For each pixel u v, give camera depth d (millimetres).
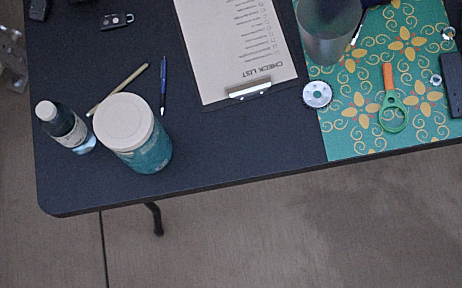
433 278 1860
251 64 1311
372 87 1273
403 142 1233
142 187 1262
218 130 1281
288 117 1274
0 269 2002
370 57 1292
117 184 1269
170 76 1327
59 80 1351
